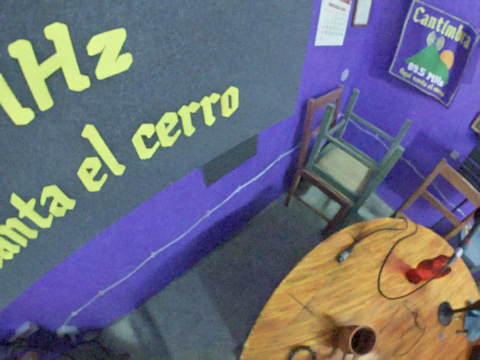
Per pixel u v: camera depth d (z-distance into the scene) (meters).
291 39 0.524
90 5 0.156
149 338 0.840
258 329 0.389
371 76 1.078
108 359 0.557
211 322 0.955
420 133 0.998
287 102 0.753
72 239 0.383
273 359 0.338
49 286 0.386
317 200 1.539
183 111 0.442
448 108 0.713
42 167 0.246
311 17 0.502
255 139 0.772
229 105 0.547
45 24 0.122
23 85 0.149
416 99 0.905
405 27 0.643
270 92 0.638
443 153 0.906
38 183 0.251
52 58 0.164
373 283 0.451
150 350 0.790
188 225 0.842
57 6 0.118
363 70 1.097
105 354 0.702
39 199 0.265
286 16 0.441
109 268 0.596
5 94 0.126
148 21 0.246
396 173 1.314
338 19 0.620
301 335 0.376
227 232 1.234
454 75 0.582
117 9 0.192
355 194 0.943
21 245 0.252
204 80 0.431
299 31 0.519
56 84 0.197
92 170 0.347
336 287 0.454
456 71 0.558
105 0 0.167
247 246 1.287
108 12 0.186
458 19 0.373
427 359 0.257
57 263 0.366
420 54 0.671
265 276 1.157
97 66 0.237
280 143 0.994
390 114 1.123
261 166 1.000
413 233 0.530
